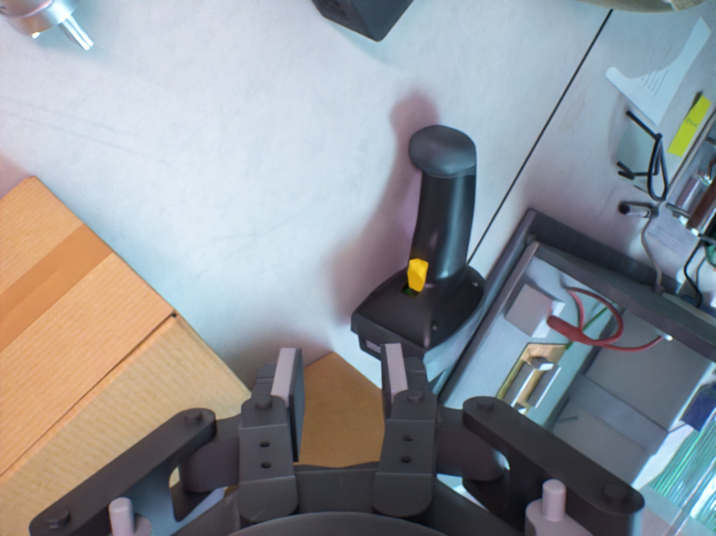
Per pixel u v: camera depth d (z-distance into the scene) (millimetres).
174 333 233
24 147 280
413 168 489
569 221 761
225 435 198
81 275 250
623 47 639
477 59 479
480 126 526
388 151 458
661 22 673
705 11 743
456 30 446
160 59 304
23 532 230
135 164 322
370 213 479
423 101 458
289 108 375
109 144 307
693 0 449
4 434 223
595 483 161
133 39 290
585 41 579
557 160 658
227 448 196
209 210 370
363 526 111
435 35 433
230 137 355
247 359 461
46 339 239
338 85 393
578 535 156
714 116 947
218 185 366
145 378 234
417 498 146
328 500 161
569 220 759
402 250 535
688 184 1020
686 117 874
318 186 425
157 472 176
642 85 716
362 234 485
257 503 147
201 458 194
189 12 303
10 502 220
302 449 454
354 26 337
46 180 294
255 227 402
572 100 617
